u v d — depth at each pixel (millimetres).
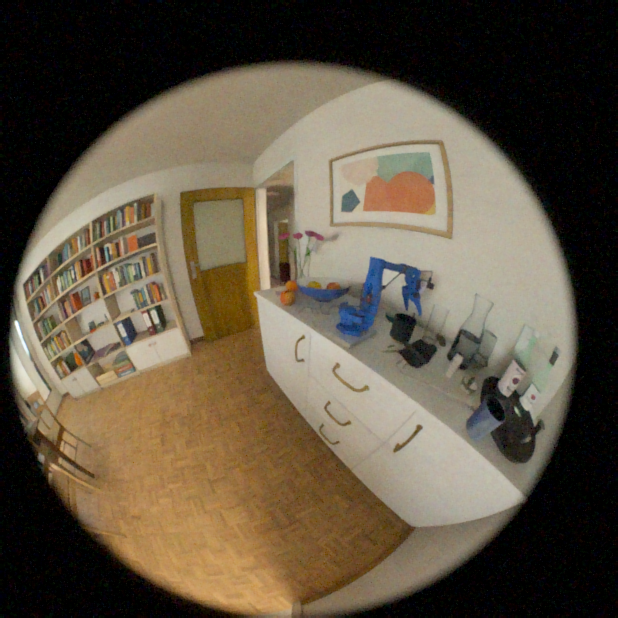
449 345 463
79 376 764
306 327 601
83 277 560
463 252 318
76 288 613
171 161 591
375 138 272
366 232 666
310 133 476
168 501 458
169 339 1514
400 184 373
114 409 926
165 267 1261
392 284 670
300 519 517
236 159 999
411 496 305
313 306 756
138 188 626
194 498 545
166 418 1027
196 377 1481
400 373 369
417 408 284
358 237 720
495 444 111
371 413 444
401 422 344
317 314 678
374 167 404
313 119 357
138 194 677
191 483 631
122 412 936
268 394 1341
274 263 5096
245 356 1785
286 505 598
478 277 300
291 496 649
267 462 844
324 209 809
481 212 161
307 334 634
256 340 2060
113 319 1020
